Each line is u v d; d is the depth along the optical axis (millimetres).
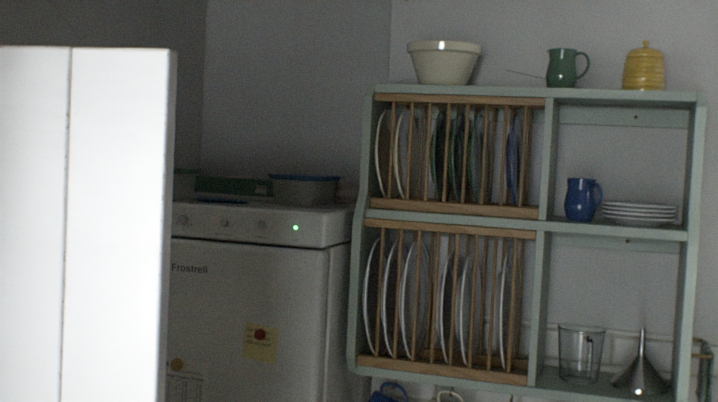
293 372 1784
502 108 1994
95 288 961
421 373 1864
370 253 1879
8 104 986
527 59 2005
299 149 2502
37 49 972
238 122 2555
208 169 2589
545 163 1798
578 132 1977
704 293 1911
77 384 972
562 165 1990
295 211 1781
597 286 1978
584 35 1965
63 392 978
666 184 1926
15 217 989
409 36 2085
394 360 1878
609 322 1973
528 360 1931
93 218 958
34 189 980
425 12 2071
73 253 968
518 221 1799
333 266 1828
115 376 958
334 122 2468
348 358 1891
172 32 2391
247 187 2075
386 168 1972
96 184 956
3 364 1001
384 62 2418
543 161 1799
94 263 960
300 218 1772
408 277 1911
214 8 2563
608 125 1943
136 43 2222
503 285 1877
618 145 1953
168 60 925
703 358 1705
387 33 2412
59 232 972
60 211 971
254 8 2526
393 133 1906
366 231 1910
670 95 1721
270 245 1820
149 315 942
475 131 1906
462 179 1864
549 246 1932
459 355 1974
